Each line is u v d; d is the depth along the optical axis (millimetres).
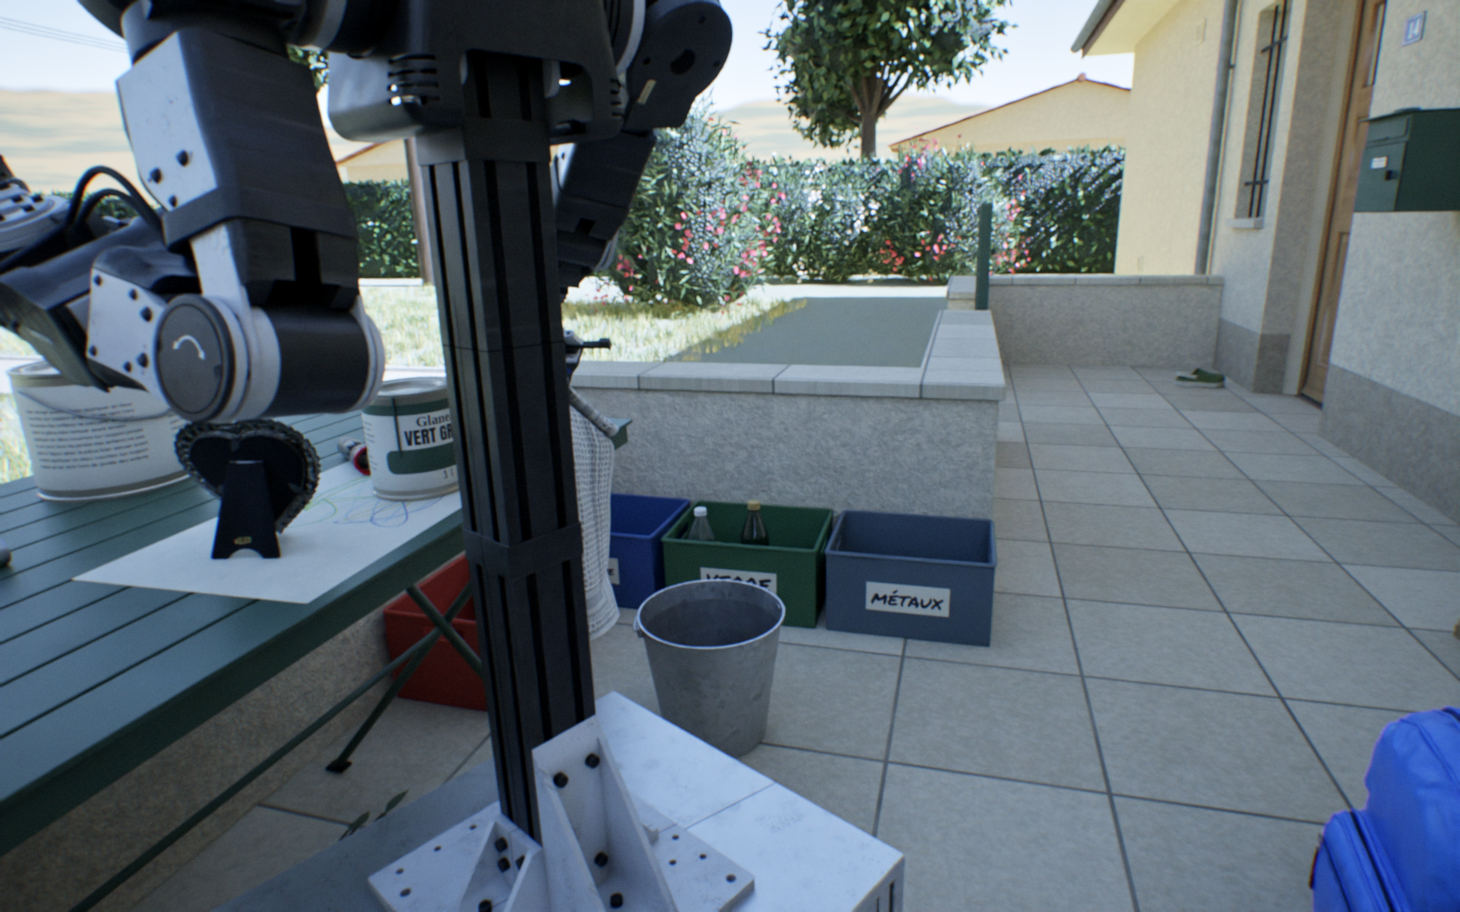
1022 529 2661
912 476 2204
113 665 575
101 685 549
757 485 2335
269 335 356
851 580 1990
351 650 1677
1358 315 3327
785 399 2245
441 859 700
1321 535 2537
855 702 1735
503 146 501
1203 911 1184
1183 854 1292
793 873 689
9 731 500
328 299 394
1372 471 3133
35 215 447
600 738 632
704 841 727
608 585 1188
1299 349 4404
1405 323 2964
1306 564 2334
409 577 774
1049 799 1426
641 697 1775
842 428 2223
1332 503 2808
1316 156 4155
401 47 429
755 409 2277
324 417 1334
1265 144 4602
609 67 516
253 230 350
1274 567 2321
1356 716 1628
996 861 1292
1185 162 6176
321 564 743
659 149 7992
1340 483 3008
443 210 518
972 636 1943
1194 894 1215
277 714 1496
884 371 2291
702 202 8152
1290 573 2279
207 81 350
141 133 368
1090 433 3791
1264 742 1559
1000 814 1394
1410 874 871
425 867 692
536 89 513
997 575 2327
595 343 1032
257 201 352
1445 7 2779
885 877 683
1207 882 1236
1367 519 2654
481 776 822
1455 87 2706
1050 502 2902
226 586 700
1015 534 2622
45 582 717
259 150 361
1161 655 1879
